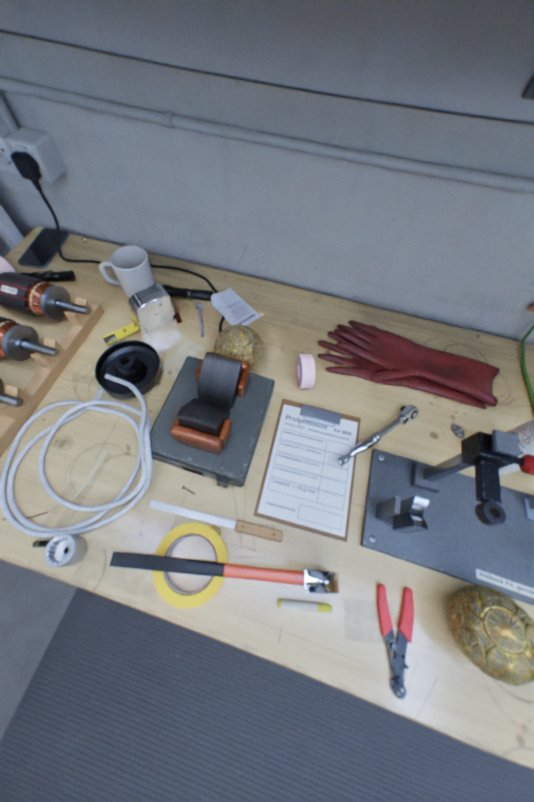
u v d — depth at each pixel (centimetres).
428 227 61.8
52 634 112.2
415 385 67.0
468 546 52.3
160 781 96.8
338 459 58.0
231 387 54.6
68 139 68.4
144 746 100.0
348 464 59.2
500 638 40.1
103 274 74.3
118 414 62.2
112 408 63.5
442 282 70.8
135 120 61.1
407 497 55.7
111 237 88.6
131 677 107.2
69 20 52.0
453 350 73.6
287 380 68.1
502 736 43.0
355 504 56.2
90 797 95.0
